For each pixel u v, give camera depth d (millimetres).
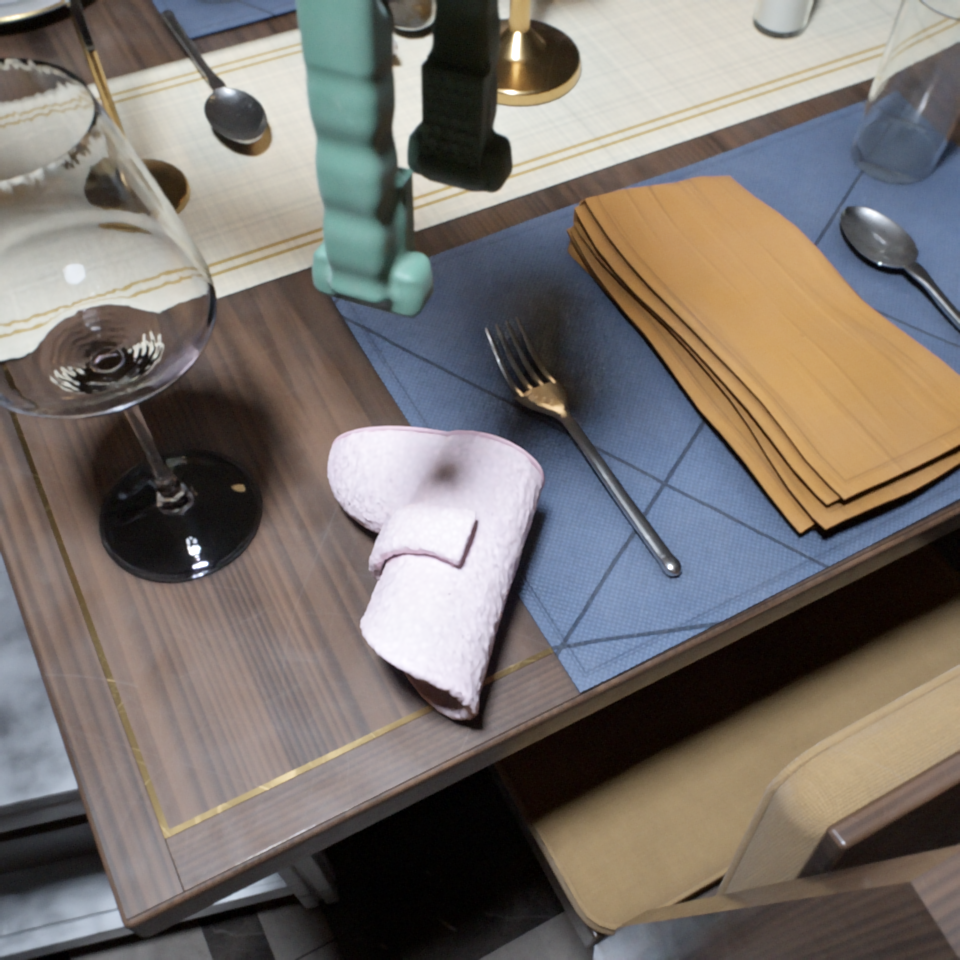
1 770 623
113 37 692
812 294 556
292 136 641
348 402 530
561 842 690
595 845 686
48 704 646
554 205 615
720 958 478
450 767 431
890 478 478
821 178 632
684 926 512
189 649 452
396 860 1144
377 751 430
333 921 1107
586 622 463
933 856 300
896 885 289
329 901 1087
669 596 471
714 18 723
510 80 656
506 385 536
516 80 656
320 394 532
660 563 475
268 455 510
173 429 517
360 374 540
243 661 450
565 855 687
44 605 462
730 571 479
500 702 443
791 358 520
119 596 465
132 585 469
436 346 549
